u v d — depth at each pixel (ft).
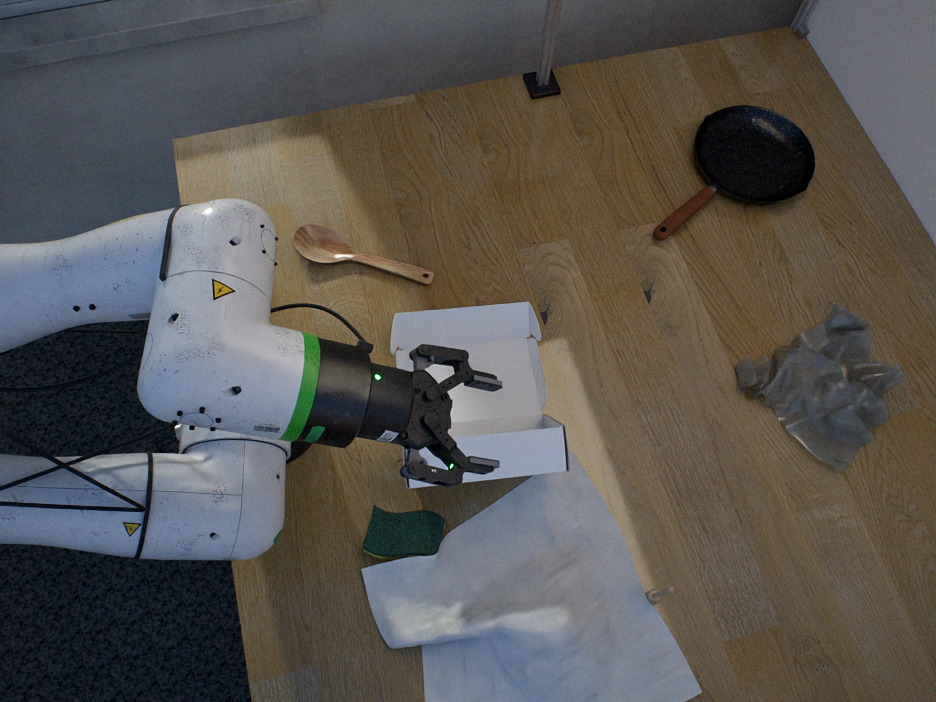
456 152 4.524
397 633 3.330
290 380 2.110
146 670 5.856
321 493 3.631
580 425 3.826
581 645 3.214
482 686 3.296
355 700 3.257
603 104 4.727
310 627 3.375
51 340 7.000
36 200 5.651
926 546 3.630
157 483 2.687
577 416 3.846
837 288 4.225
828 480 3.752
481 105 4.686
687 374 3.968
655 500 3.678
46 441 6.594
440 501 3.637
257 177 4.394
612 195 4.434
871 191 4.522
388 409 2.300
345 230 4.263
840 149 4.650
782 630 3.444
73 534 2.577
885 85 4.454
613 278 4.197
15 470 2.526
